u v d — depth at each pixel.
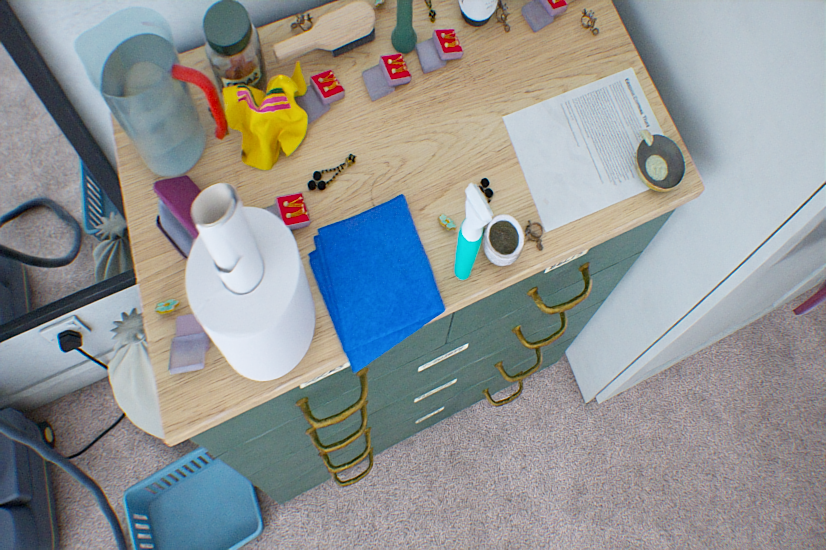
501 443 1.589
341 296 0.776
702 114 0.912
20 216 1.008
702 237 0.986
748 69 0.801
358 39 0.902
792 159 0.767
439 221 0.827
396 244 0.804
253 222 0.658
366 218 0.815
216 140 0.850
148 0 0.825
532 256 0.817
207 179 0.829
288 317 0.645
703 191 0.955
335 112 0.876
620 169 0.869
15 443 1.358
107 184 1.029
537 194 0.849
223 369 0.745
